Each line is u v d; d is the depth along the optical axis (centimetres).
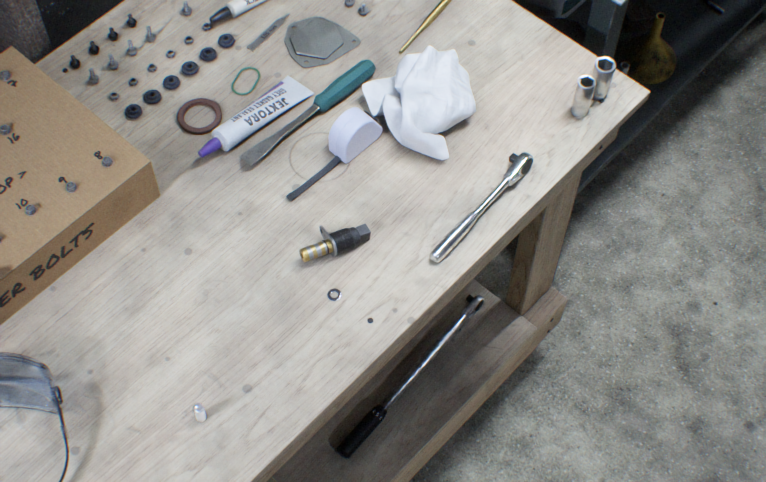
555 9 242.8
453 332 203.9
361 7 166.6
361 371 138.6
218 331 141.1
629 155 253.8
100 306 142.7
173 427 134.6
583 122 158.2
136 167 143.9
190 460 132.6
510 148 155.8
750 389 225.4
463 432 220.0
